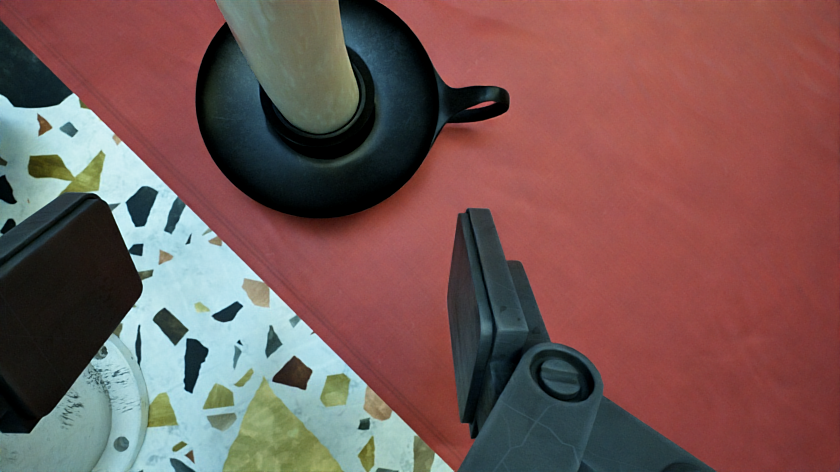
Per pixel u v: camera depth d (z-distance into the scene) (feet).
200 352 0.837
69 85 0.842
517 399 0.186
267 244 0.861
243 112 0.775
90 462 0.743
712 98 0.986
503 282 0.241
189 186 0.853
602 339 0.920
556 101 0.946
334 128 0.713
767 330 0.961
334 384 0.859
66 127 0.839
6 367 0.232
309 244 0.869
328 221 0.877
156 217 0.845
